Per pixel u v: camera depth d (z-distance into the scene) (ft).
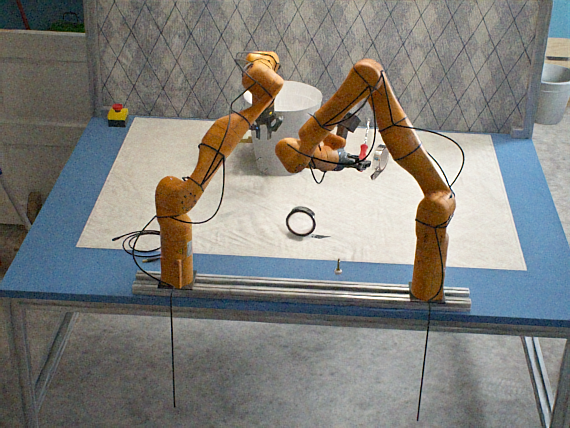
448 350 13.308
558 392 10.537
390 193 12.073
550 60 20.170
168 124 13.549
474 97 13.424
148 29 13.177
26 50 14.212
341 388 12.567
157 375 12.669
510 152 13.155
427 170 9.547
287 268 10.583
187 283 10.038
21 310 10.295
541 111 19.459
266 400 12.324
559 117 19.613
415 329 10.119
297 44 13.182
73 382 12.500
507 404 12.406
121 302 10.085
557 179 17.648
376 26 13.017
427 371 12.913
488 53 13.122
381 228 11.353
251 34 13.145
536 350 12.143
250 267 10.576
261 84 9.817
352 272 10.557
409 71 13.290
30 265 10.474
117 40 13.269
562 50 20.089
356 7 12.908
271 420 12.015
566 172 17.893
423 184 9.666
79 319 13.637
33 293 10.082
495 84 13.323
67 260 10.579
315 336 13.479
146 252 10.764
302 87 12.514
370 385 12.635
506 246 11.103
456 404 12.375
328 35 13.104
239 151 12.915
